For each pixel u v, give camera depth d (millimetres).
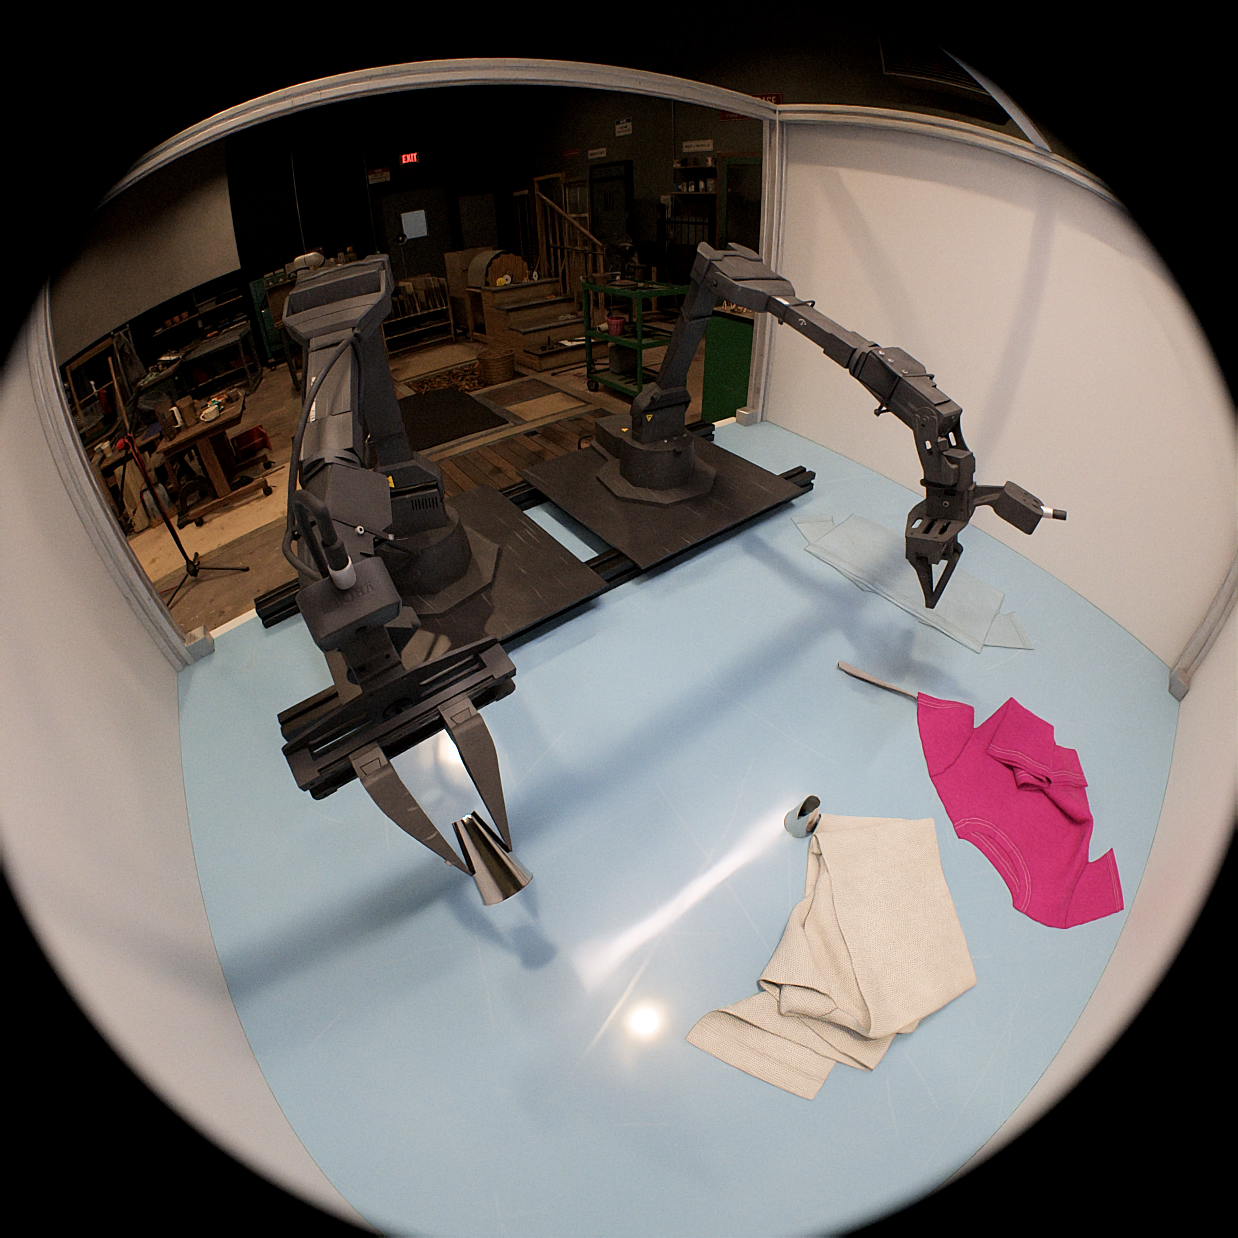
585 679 651
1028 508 379
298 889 443
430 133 5363
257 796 521
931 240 670
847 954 369
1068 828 436
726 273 523
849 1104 284
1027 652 645
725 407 2795
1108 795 454
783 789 528
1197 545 473
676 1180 250
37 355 285
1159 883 299
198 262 4593
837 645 676
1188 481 454
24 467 297
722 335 2543
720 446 1121
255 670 671
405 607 336
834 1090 297
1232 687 324
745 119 3691
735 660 665
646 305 6161
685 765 557
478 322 5538
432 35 3213
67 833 236
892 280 782
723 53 3206
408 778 549
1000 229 548
